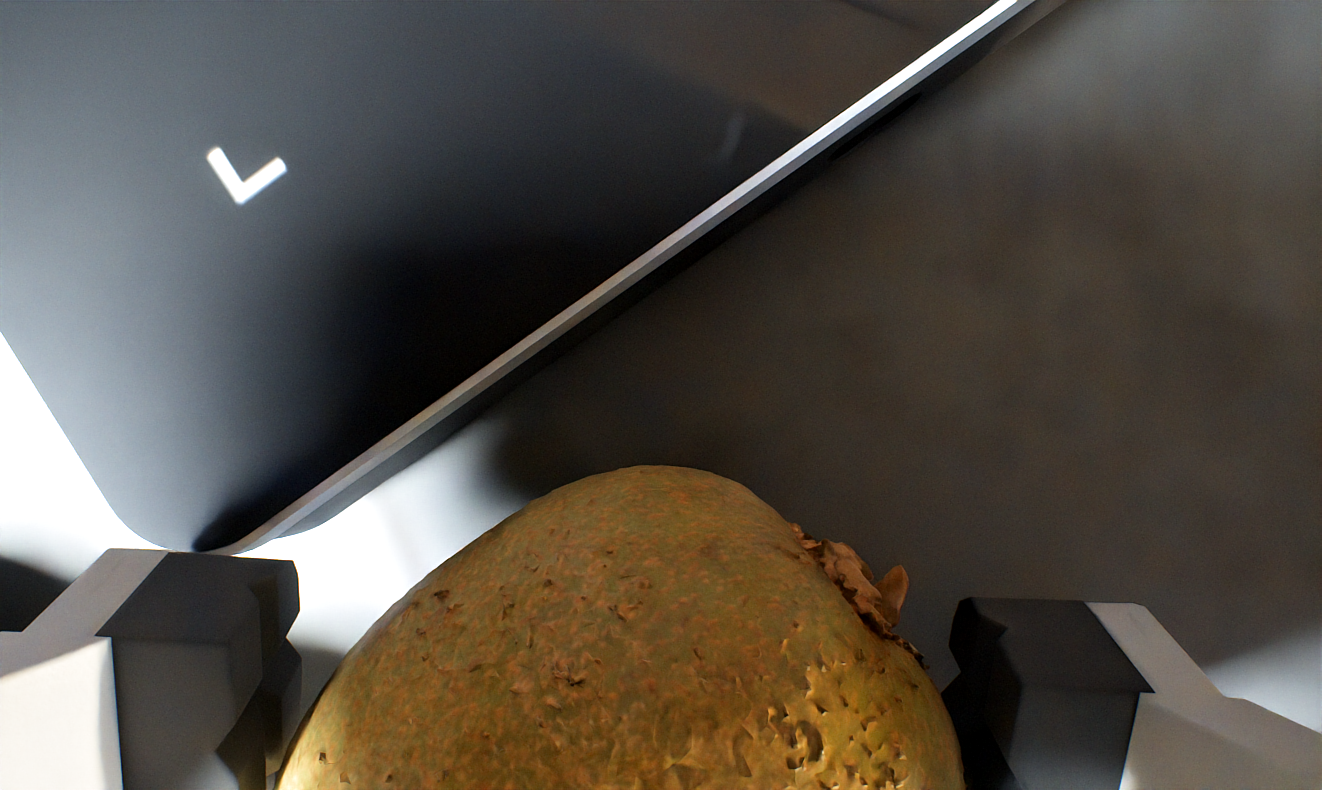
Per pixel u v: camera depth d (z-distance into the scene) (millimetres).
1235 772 78
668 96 99
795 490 117
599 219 100
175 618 86
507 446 121
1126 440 113
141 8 105
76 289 106
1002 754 92
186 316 104
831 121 97
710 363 118
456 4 101
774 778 78
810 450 117
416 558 122
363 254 102
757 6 98
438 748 80
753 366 118
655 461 119
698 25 99
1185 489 112
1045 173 114
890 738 84
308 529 116
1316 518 111
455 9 101
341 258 102
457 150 101
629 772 76
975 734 97
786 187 107
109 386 105
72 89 106
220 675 84
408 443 106
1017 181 115
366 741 84
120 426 105
